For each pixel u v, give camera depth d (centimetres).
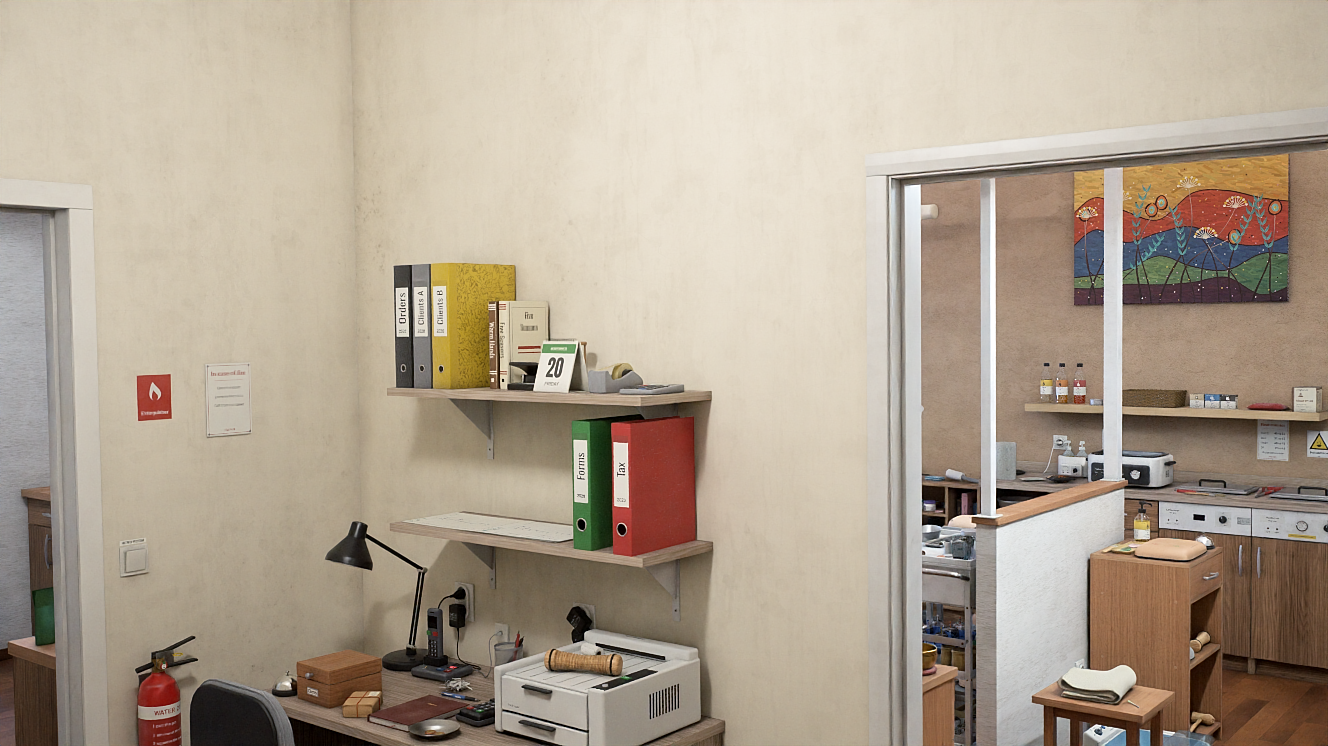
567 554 316.1
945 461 775.1
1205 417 679.3
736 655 319.4
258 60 379.2
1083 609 516.2
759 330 311.2
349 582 408.0
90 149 340.0
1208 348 677.0
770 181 307.5
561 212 350.9
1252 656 623.3
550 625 359.8
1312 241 643.6
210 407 368.2
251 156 377.9
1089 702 436.7
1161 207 686.1
